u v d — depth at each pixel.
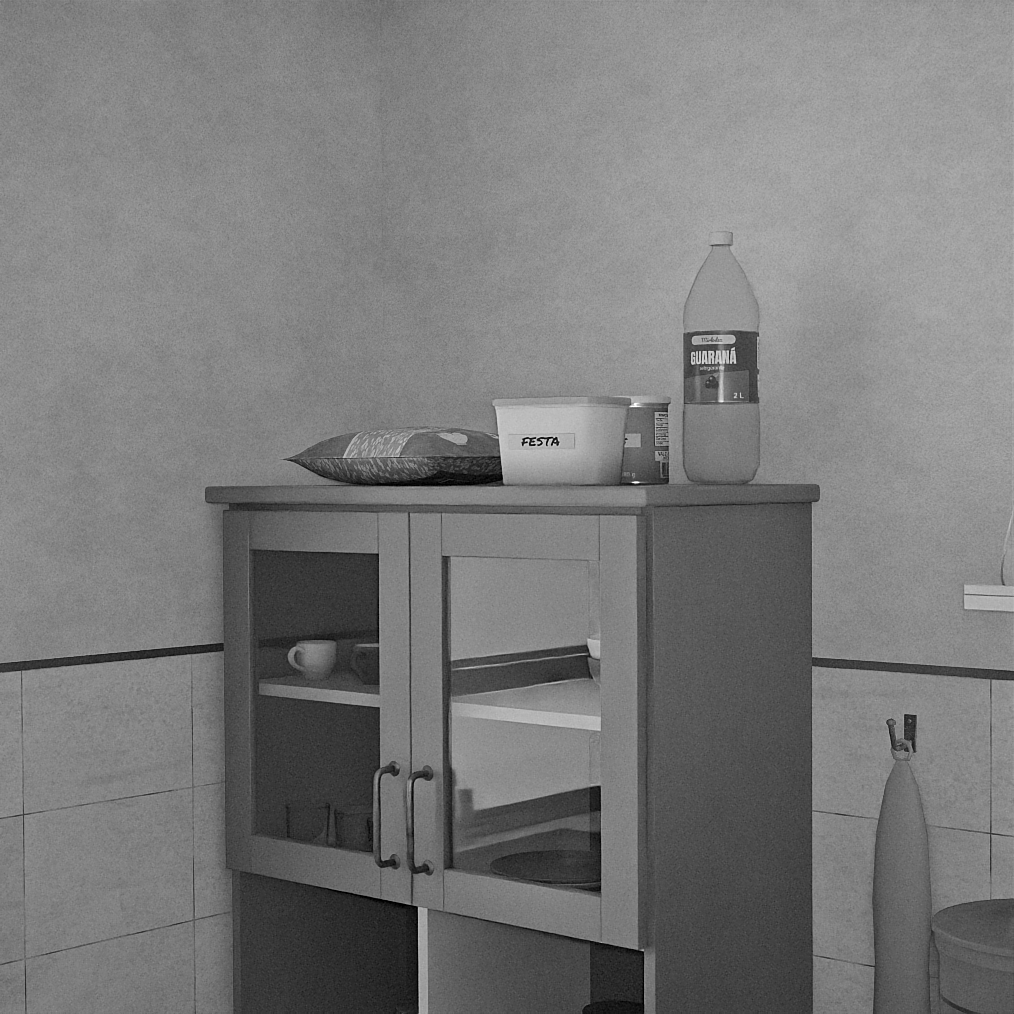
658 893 2.350
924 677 2.506
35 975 2.641
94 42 2.702
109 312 2.727
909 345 2.511
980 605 2.244
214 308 2.874
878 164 2.536
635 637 2.331
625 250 2.815
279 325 2.974
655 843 2.345
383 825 2.621
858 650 2.570
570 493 2.375
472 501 2.483
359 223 3.104
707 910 2.431
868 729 2.562
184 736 2.838
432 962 2.608
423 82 3.076
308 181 3.018
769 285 2.652
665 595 2.356
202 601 2.862
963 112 2.453
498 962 2.712
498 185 2.975
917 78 2.496
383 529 2.611
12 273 2.603
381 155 3.141
